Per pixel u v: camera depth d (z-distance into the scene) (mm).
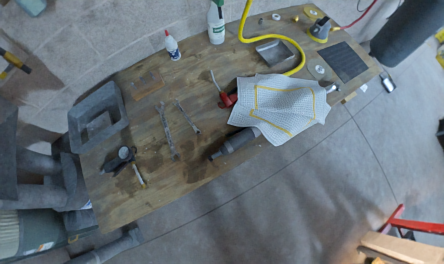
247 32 648
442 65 1806
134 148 506
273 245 1154
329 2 796
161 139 513
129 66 620
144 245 1160
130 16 433
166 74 587
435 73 1750
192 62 600
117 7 378
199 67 592
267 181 1310
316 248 1123
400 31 981
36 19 234
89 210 1000
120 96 544
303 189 1280
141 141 512
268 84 537
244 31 650
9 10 156
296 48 620
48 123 549
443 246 888
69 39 358
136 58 606
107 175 479
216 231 1202
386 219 1135
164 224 1218
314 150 1374
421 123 1431
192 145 505
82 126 534
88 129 506
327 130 1426
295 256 1115
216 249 1157
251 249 1151
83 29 366
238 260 1126
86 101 519
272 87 543
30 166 416
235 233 1195
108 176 479
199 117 532
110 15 387
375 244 919
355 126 1433
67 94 518
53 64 380
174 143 508
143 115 539
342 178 1290
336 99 547
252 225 1210
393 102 1521
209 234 1195
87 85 557
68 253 1082
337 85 525
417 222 796
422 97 1559
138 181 474
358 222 1159
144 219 1228
